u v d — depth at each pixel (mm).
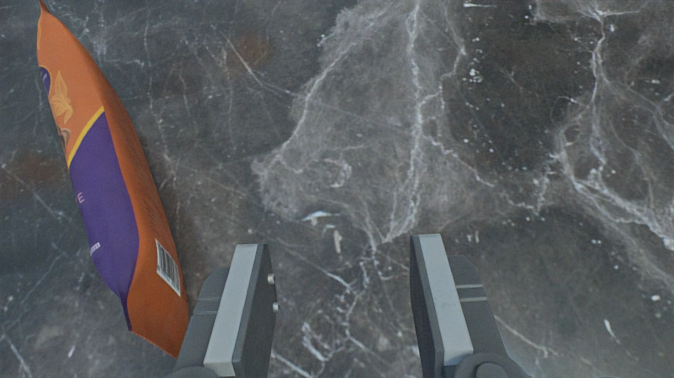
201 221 279
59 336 251
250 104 318
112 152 219
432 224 273
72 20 362
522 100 310
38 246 276
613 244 263
